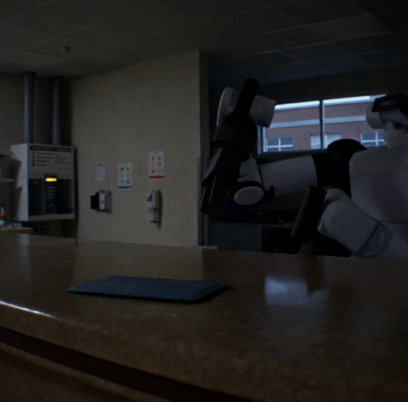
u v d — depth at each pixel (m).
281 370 0.249
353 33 4.546
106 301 0.405
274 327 0.320
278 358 0.258
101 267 0.594
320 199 0.871
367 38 4.692
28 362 0.417
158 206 5.492
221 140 1.101
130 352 0.312
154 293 0.419
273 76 6.451
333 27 4.392
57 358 0.361
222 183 1.060
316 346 0.276
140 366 0.308
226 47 5.110
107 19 4.165
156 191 5.469
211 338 0.299
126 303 0.398
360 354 0.257
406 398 0.209
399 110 1.115
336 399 0.230
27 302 0.396
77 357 0.346
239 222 6.785
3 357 0.443
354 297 0.401
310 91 6.508
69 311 0.368
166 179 5.466
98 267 0.594
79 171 6.332
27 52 5.040
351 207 0.830
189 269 0.575
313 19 4.197
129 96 5.785
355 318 0.334
